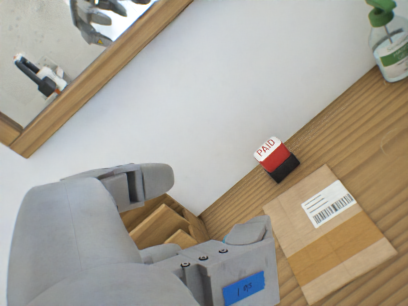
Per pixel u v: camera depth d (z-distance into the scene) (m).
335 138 0.579
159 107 0.546
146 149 0.576
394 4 0.466
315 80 0.608
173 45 0.504
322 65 0.597
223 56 0.535
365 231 0.451
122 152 0.565
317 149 0.589
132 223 0.601
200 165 0.625
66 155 0.539
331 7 0.549
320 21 0.555
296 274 0.474
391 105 0.549
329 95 0.633
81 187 0.137
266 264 0.136
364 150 0.530
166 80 0.527
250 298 0.131
